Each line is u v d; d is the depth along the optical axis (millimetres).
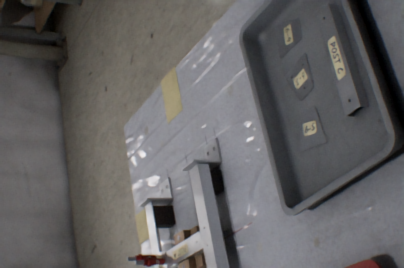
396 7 560
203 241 770
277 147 675
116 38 3096
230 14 804
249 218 748
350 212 602
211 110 834
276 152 671
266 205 720
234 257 771
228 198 789
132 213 2836
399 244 544
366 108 585
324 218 634
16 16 3915
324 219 634
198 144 858
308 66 660
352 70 592
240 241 761
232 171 784
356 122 596
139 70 2841
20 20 3917
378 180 572
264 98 699
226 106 803
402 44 553
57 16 3983
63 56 3748
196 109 868
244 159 763
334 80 625
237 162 776
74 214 3508
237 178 774
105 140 3150
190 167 802
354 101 582
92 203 3270
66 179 3619
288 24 691
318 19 631
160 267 861
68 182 3617
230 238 780
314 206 649
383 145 564
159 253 866
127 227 2877
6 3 3918
